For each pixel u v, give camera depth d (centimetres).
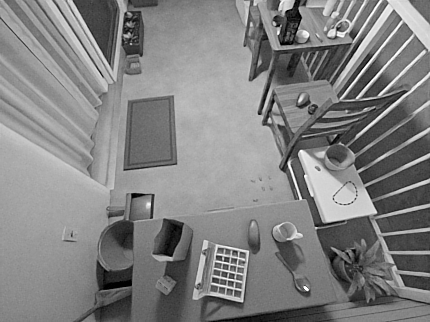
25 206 85.9
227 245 94.9
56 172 106.0
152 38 239.6
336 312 114.3
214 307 84.8
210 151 176.2
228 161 172.1
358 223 149.8
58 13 141.7
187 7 264.5
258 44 172.1
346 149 123.7
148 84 209.3
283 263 91.4
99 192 145.6
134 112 193.2
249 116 191.0
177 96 202.1
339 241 144.8
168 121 188.3
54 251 98.4
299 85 148.4
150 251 94.1
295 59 193.5
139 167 169.5
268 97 200.2
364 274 119.6
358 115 109.8
